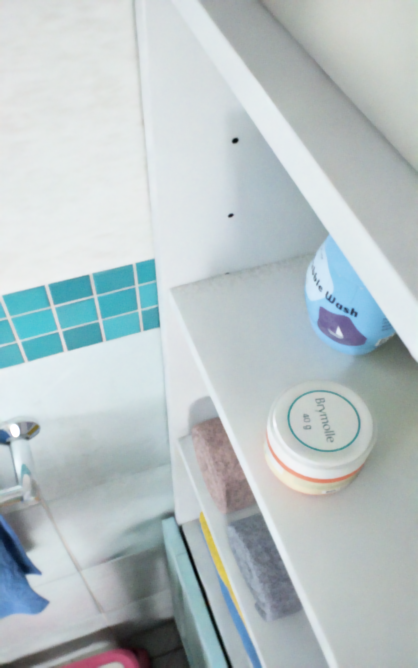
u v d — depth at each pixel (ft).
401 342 1.505
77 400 1.992
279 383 1.431
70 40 1.087
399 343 1.503
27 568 2.469
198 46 1.099
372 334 1.360
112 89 1.187
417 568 1.197
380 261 0.564
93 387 1.964
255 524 1.869
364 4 0.606
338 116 0.677
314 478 1.204
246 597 1.962
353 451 1.178
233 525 1.887
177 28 1.060
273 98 0.694
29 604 2.536
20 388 1.838
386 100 0.621
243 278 1.613
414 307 0.533
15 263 1.448
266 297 1.578
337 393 1.252
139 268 1.605
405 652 1.112
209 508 2.126
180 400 2.070
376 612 1.149
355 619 1.142
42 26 1.053
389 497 1.278
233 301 1.568
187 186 1.346
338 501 1.271
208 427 2.041
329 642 1.119
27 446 1.945
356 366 1.462
